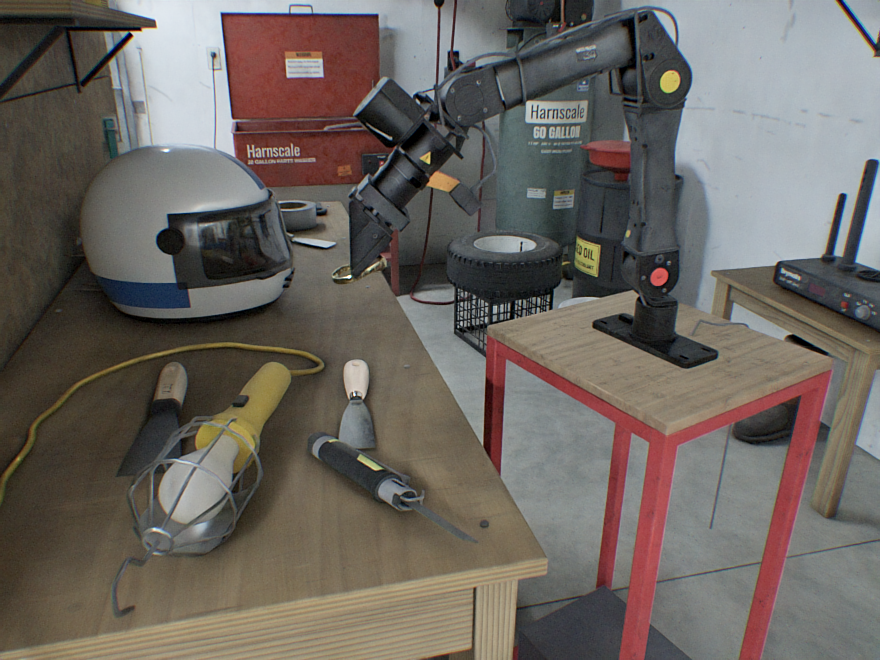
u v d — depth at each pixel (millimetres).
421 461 718
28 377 897
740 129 2860
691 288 3293
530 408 2663
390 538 607
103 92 1729
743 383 925
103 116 1236
